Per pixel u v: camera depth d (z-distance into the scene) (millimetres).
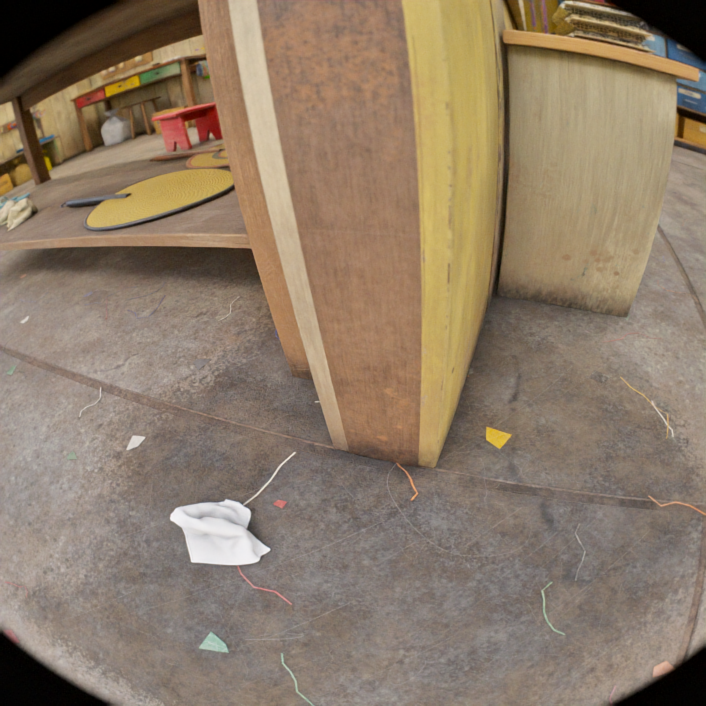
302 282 252
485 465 381
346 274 237
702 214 860
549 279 533
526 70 325
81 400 486
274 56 142
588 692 181
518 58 316
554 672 207
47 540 322
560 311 550
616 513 319
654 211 399
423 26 116
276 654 247
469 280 296
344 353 291
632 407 411
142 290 687
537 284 546
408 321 250
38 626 234
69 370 536
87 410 471
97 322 624
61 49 426
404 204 191
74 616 255
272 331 561
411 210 193
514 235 502
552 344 501
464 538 325
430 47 124
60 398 491
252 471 396
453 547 320
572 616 248
